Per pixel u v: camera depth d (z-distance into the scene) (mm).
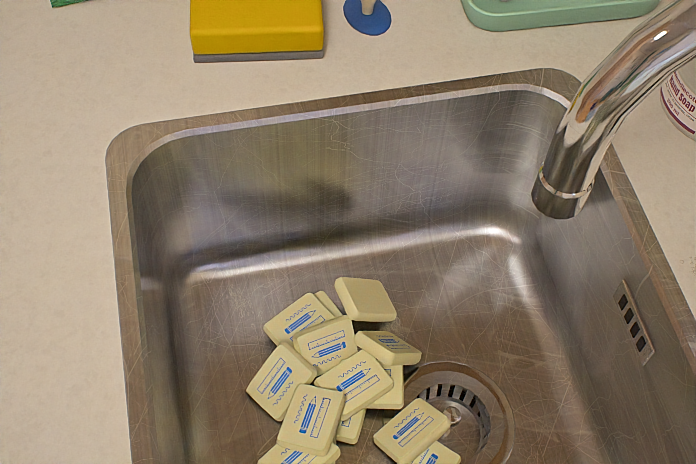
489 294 711
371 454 638
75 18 640
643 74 339
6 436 472
